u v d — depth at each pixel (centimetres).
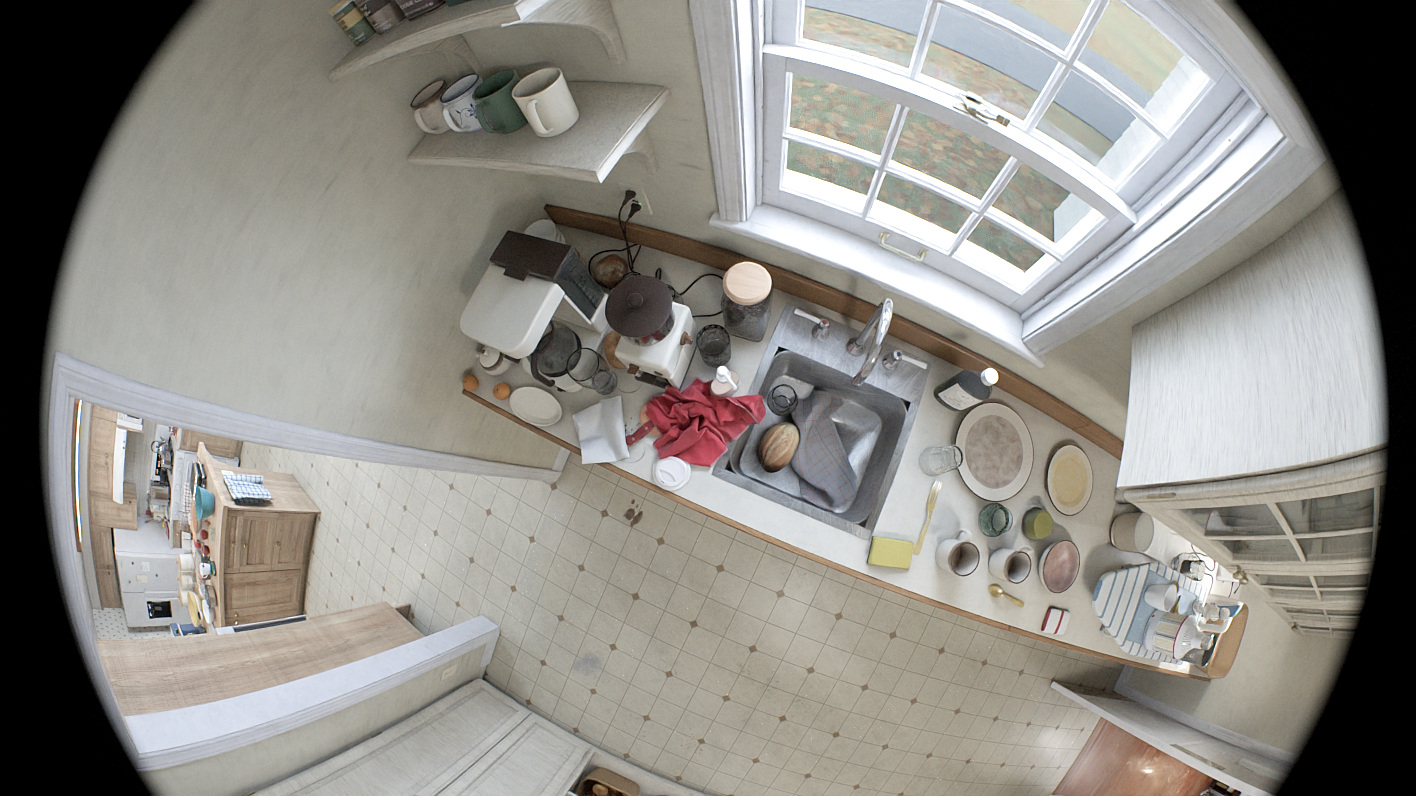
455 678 153.9
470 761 111.9
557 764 138.0
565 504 195.4
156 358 20.2
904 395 99.6
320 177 42.3
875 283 81.9
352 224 55.0
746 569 183.2
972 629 166.7
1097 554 85.9
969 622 167.6
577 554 190.8
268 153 28.7
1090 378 71.1
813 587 179.0
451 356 101.7
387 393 83.2
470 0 24.1
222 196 23.8
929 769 153.4
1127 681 135.1
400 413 89.9
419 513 202.2
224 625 112.8
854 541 95.2
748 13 37.5
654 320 74.3
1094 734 137.8
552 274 75.1
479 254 95.2
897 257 81.2
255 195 30.6
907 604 173.1
